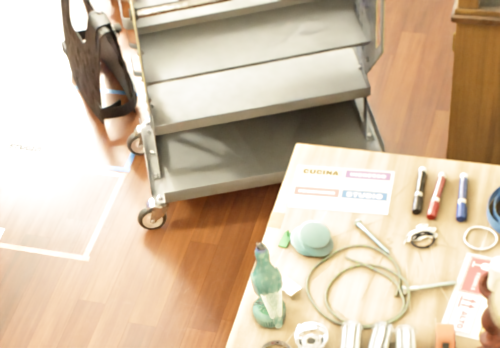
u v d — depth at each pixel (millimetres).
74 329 3534
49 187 3962
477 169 2625
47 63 4410
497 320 1091
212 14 3195
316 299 2465
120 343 3467
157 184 3699
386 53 4101
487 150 3240
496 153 3237
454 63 3066
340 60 3571
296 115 3793
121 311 3547
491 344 2218
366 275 2484
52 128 4159
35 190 3965
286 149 3698
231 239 3659
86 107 4201
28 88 4332
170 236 3714
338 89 3487
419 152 3759
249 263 3581
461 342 2329
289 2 3188
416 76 3996
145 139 3847
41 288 3667
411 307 2407
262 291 2368
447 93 3914
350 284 2475
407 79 3994
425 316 2386
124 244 3727
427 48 4080
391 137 3826
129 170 3946
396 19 4212
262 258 2332
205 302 3511
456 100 3152
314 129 3735
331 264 2521
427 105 3894
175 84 3636
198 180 3678
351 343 2328
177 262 3636
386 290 2448
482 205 2553
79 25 4530
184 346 3417
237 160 3705
